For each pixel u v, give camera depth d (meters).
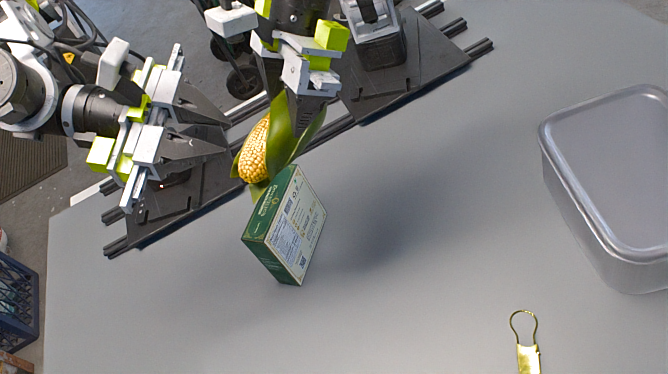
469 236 0.687
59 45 0.453
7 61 0.427
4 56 0.427
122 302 0.828
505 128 0.778
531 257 0.640
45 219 2.275
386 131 0.860
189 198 0.878
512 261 0.645
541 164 0.717
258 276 0.767
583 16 0.866
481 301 0.627
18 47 0.478
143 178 0.496
